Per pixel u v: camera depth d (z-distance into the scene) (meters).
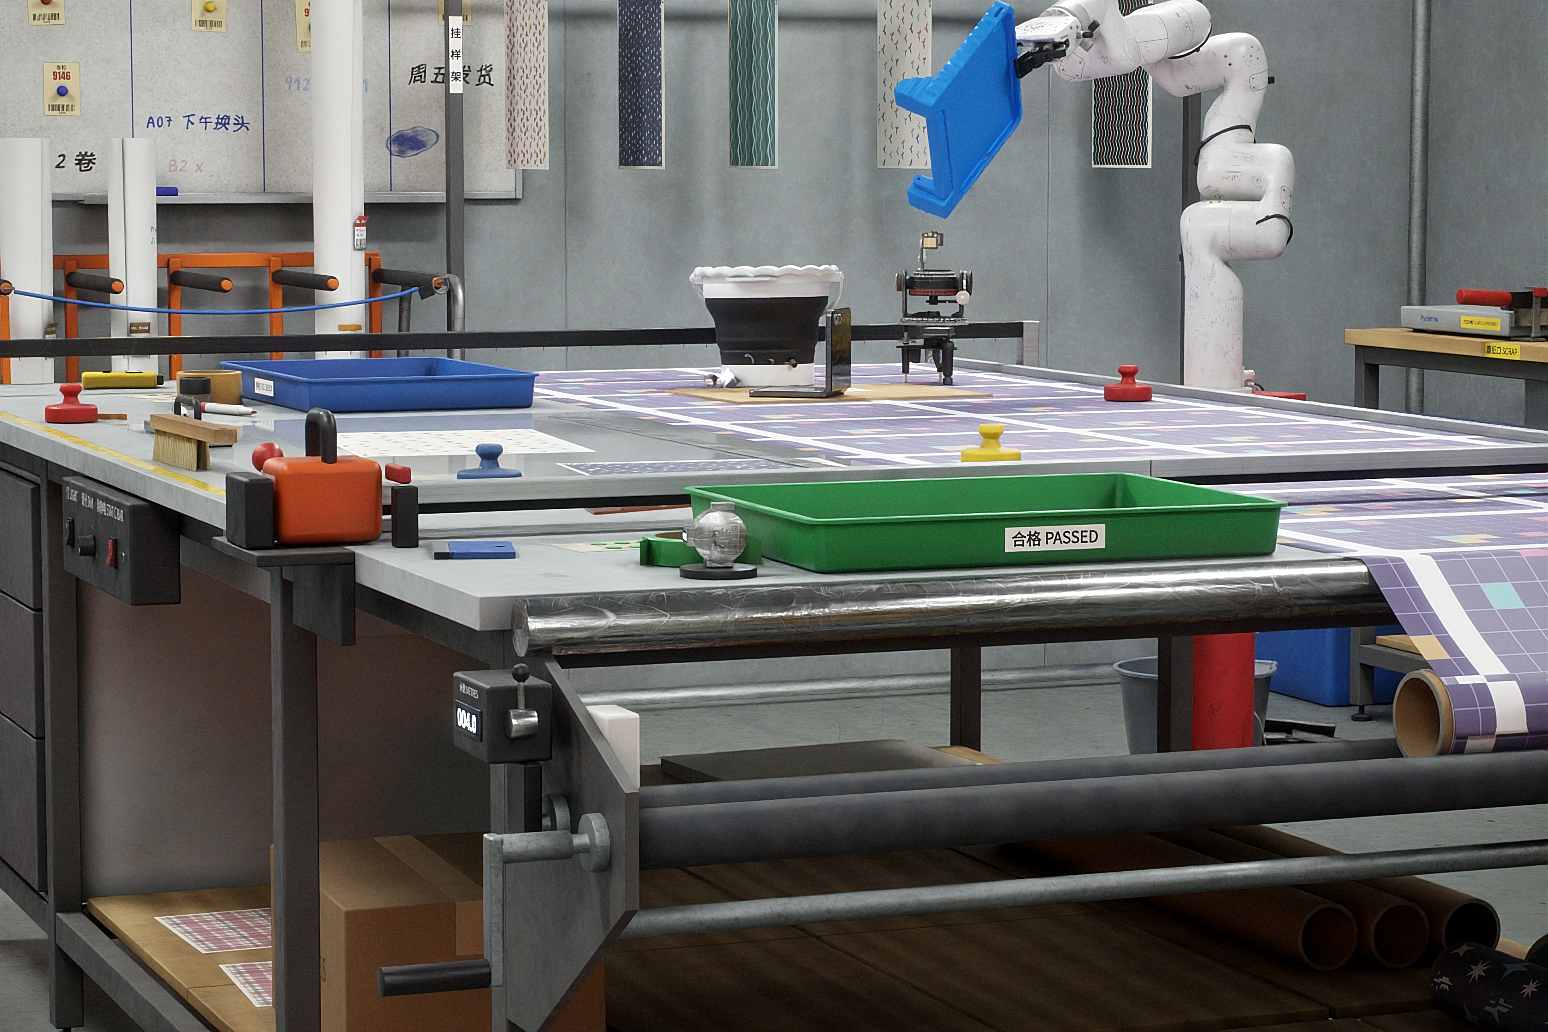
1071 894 3.293
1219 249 6.170
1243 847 5.188
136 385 5.981
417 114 8.328
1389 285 9.280
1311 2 9.130
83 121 8.062
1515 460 4.141
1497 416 9.003
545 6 8.003
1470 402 9.111
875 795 3.167
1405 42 9.234
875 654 8.865
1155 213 9.028
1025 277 8.918
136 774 5.351
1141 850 5.222
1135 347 9.041
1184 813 3.256
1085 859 5.351
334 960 4.261
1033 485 3.841
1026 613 3.376
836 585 3.327
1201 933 5.047
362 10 8.051
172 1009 4.685
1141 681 7.158
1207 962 4.869
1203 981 4.758
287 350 5.965
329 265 8.053
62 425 5.207
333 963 4.266
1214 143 6.234
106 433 5.062
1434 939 4.844
